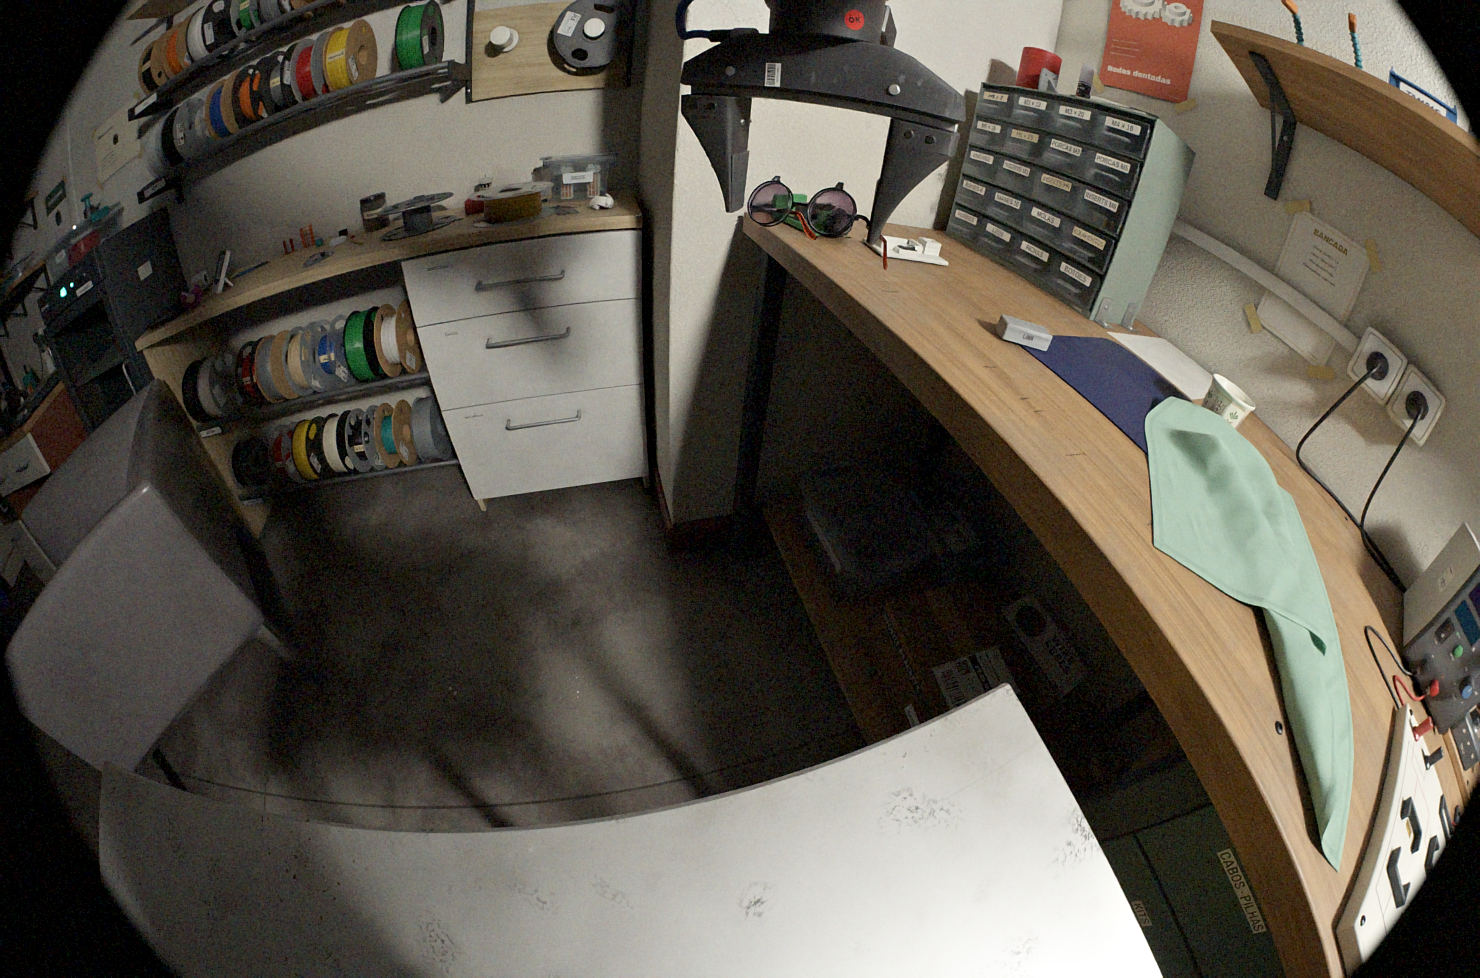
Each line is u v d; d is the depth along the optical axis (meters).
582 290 0.967
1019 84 0.579
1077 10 0.518
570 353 1.059
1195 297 0.548
